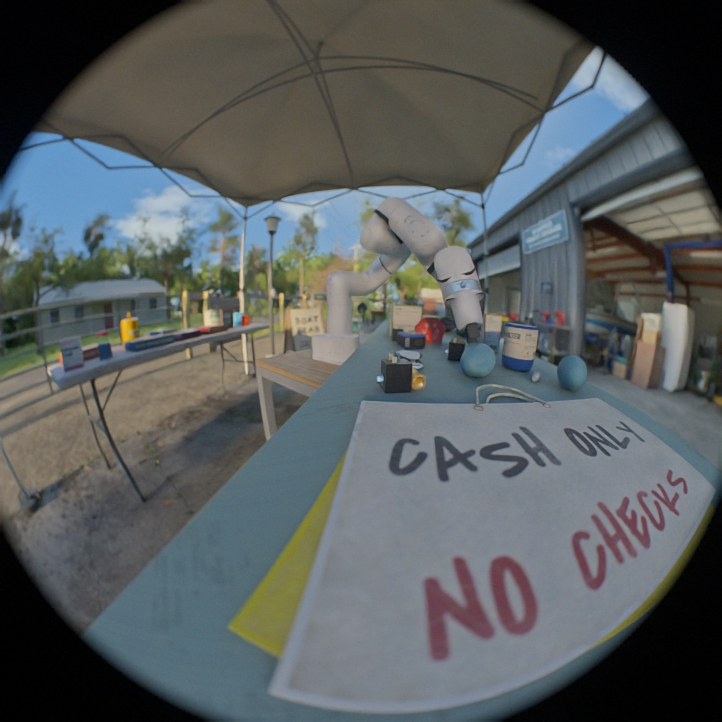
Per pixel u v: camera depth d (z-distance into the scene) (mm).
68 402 1211
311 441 186
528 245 3812
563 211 2307
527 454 131
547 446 133
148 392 1981
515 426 172
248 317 1881
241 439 1409
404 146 1517
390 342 706
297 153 1649
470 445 155
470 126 1017
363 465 141
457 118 990
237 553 74
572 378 243
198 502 791
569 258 2518
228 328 1692
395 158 1691
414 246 414
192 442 1271
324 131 1409
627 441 96
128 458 902
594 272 6555
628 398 1497
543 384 305
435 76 639
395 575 64
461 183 1835
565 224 2367
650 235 1261
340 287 651
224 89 651
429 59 497
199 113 756
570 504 73
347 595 55
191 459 1097
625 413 154
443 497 108
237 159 1521
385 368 291
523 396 264
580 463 101
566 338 2852
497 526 79
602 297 6681
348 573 66
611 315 3683
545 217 2942
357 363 450
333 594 55
